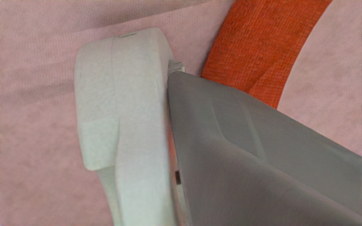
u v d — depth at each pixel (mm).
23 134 166
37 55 154
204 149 94
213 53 156
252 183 76
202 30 155
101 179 129
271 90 164
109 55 132
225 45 155
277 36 155
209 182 88
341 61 165
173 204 103
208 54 159
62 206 182
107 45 135
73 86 160
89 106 125
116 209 130
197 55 159
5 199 178
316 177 106
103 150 120
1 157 170
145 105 123
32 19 148
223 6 152
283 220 66
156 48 131
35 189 178
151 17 152
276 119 119
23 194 178
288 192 68
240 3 149
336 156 115
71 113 164
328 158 113
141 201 104
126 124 120
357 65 166
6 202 179
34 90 159
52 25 150
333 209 60
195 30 155
